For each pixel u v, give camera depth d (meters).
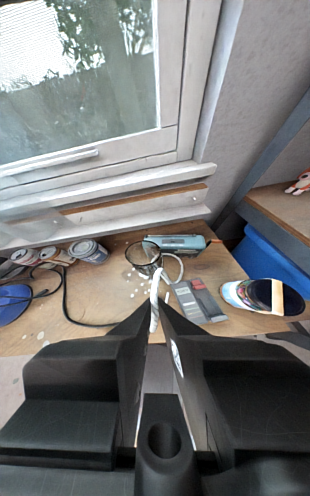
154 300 0.096
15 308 0.316
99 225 0.337
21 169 0.239
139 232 0.455
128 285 0.331
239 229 0.583
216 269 0.318
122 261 0.385
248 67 0.144
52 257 0.319
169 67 0.159
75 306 0.319
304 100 0.146
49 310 0.324
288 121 0.164
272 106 0.180
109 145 0.231
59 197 0.262
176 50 0.148
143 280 0.333
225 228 0.554
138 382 0.050
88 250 0.313
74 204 0.313
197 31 0.137
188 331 0.053
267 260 0.319
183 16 0.130
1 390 0.798
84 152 0.231
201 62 0.156
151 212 0.335
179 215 0.308
